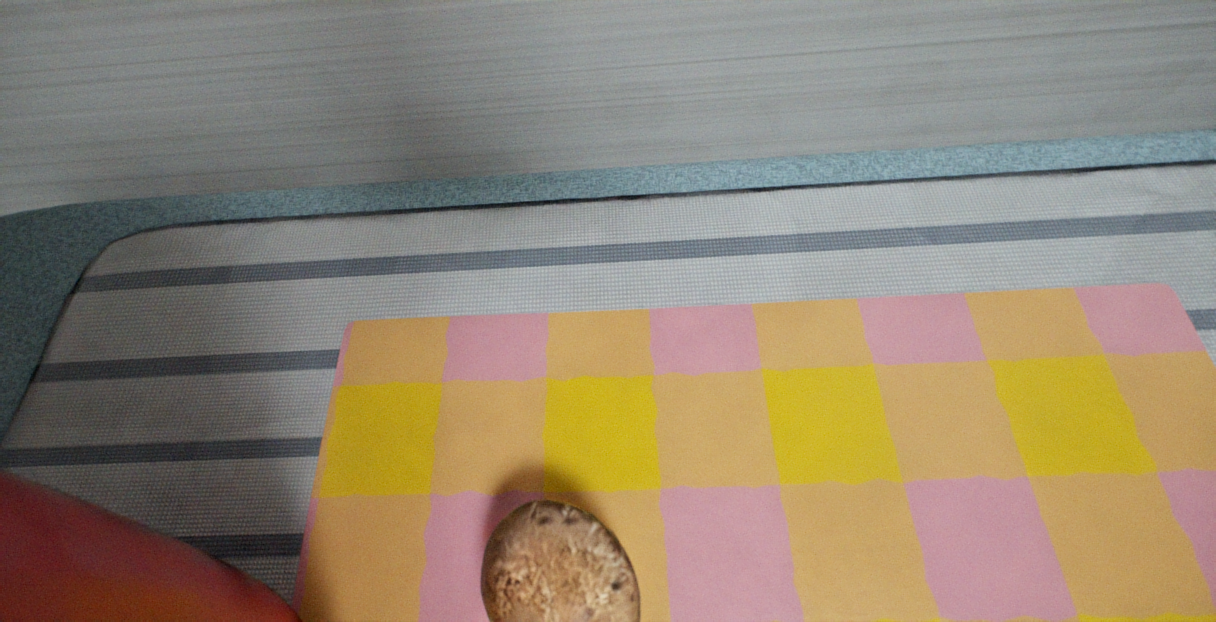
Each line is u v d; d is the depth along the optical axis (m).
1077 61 0.257
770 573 0.149
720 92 0.270
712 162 0.217
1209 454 0.154
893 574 0.147
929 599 0.144
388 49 0.241
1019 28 0.239
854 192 0.202
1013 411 0.163
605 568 0.123
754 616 0.145
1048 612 0.141
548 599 0.119
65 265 0.216
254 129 0.287
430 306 0.194
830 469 0.160
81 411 0.187
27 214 0.231
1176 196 0.191
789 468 0.161
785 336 0.178
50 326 0.205
